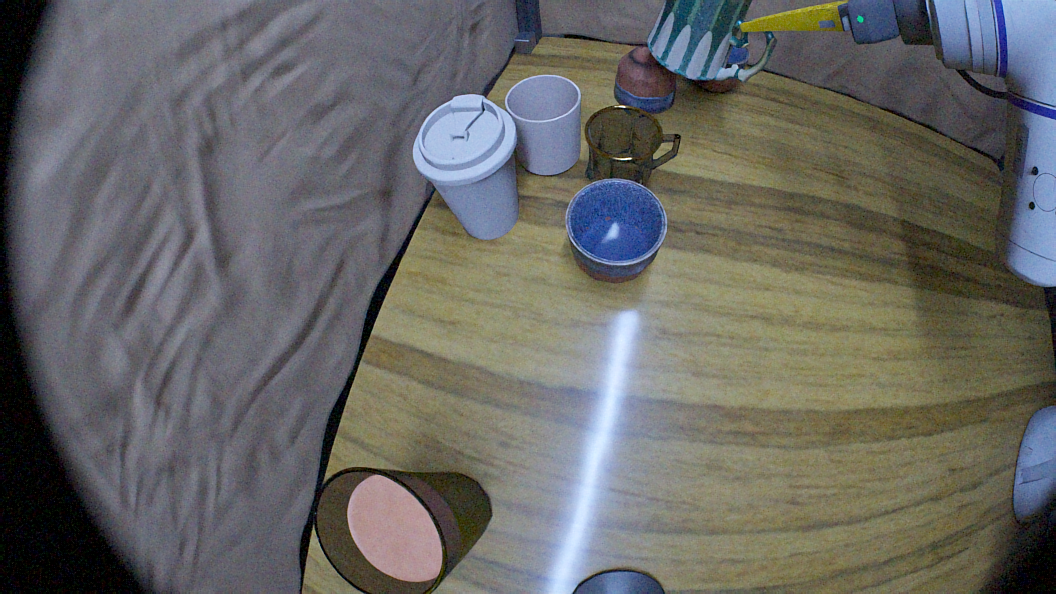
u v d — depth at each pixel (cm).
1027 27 8.1
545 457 28.4
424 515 16.7
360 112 29.0
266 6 15.9
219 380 16.5
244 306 19.0
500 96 53.2
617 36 59.3
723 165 45.1
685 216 41.2
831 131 48.7
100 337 7.1
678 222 40.8
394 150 35.3
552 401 31.2
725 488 25.8
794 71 54.4
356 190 30.9
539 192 43.5
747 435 28.3
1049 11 5.8
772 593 18.6
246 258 19.4
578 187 43.7
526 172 45.2
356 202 31.3
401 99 34.5
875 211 40.7
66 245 5.1
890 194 42.1
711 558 22.0
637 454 28.3
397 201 37.8
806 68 52.8
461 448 28.7
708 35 34.5
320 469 50.1
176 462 10.4
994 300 30.9
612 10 55.3
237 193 18.4
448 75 43.0
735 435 28.5
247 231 19.6
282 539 18.6
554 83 41.9
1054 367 20.8
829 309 34.2
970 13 11.9
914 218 39.7
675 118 49.7
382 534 15.6
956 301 32.2
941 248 36.8
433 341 34.3
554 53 58.9
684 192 43.0
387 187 35.5
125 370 8.6
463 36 44.0
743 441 28.0
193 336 14.4
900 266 36.0
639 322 35.0
